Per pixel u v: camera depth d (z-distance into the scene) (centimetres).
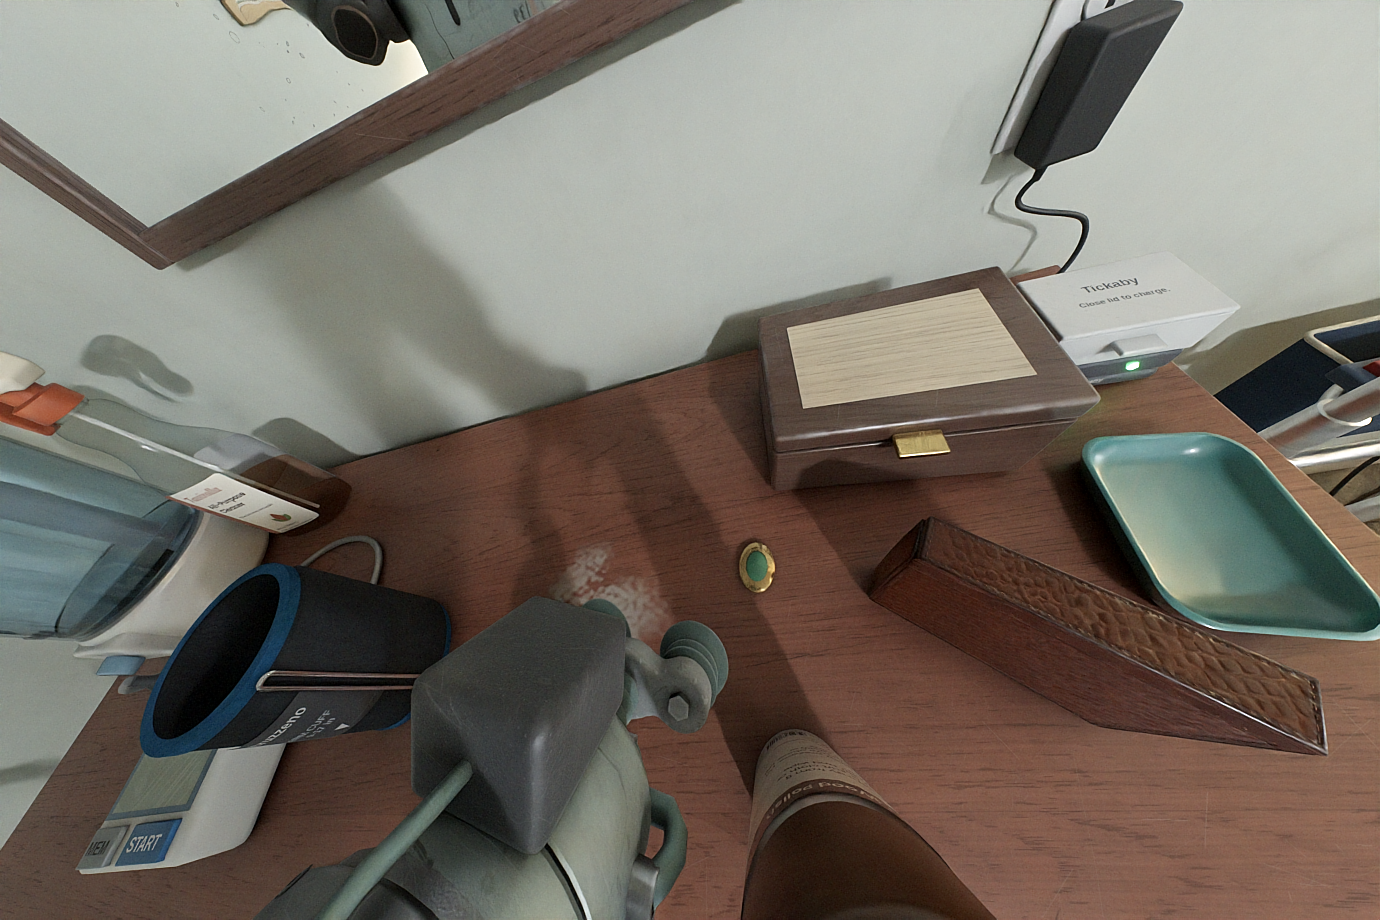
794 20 21.9
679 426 37.9
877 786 20.2
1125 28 20.4
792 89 24.5
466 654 6.6
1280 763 16.7
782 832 8.6
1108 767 18.2
